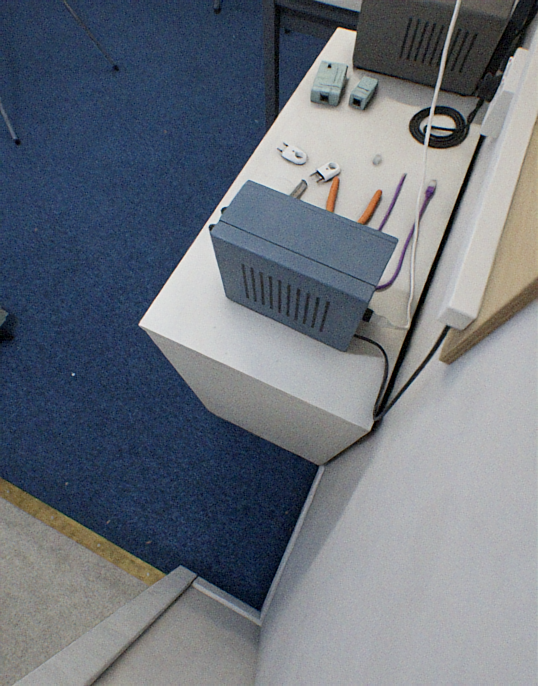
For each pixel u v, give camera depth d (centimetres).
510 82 56.7
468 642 15.7
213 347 58.2
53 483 118.8
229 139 176.2
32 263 150.6
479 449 22.0
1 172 169.4
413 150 73.7
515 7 78.7
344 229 46.1
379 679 22.0
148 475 119.5
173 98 187.3
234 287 55.9
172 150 173.7
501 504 17.6
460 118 76.3
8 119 168.0
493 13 66.4
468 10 67.1
